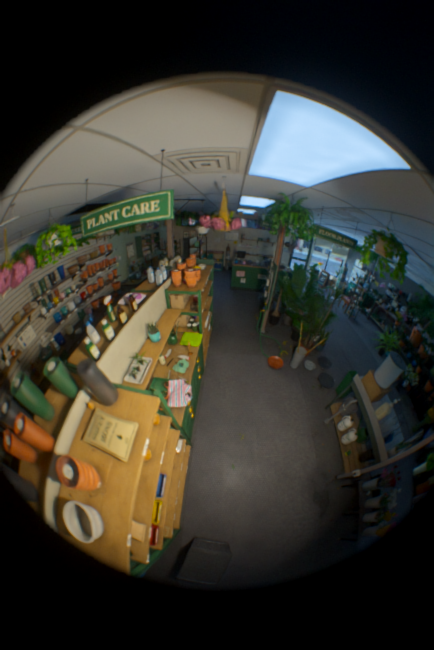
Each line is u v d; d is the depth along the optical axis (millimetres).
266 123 203
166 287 1764
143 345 1317
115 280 3503
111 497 283
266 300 3091
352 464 1158
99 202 1148
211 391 2366
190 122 217
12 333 810
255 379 2581
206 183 1291
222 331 3556
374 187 356
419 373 1748
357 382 1488
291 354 3076
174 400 1284
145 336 1371
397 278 662
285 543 498
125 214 694
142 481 547
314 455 1509
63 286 1859
